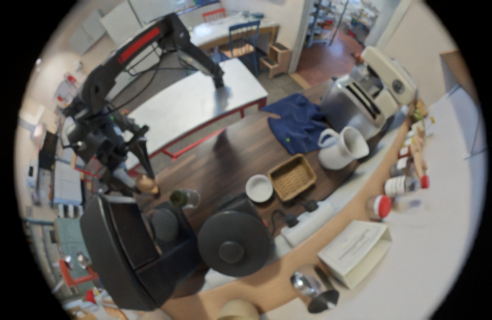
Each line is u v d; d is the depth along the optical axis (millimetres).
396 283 71
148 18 1038
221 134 530
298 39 1160
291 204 458
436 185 117
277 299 223
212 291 231
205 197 469
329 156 405
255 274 246
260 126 535
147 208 456
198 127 552
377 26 1297
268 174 442
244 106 575
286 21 1023
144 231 216
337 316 103
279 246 340
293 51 1344
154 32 150
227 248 170
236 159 503
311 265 237
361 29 1931
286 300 220
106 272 97
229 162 500
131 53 136
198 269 396
